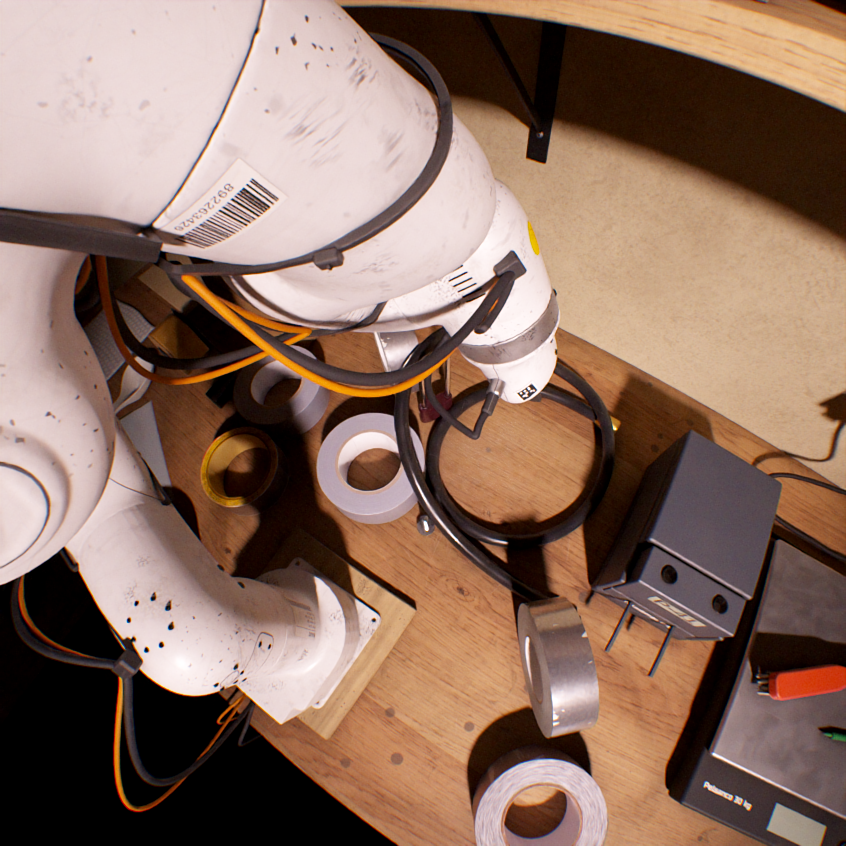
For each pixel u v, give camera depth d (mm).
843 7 148
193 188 65
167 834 904
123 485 226
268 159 69
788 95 227
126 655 171
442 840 322
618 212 419
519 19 305
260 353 206
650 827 307
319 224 94
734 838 286
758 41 96
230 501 476
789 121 240
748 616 379
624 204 406
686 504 360
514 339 244
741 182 306
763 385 454
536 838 316
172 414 596
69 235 51
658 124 315
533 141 405
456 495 510
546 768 318
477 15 209
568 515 487
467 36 346
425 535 478
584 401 561
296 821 942
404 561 475
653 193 374
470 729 380
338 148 79
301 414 530
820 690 286
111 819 913
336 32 66
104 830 893
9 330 53
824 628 343
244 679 228
